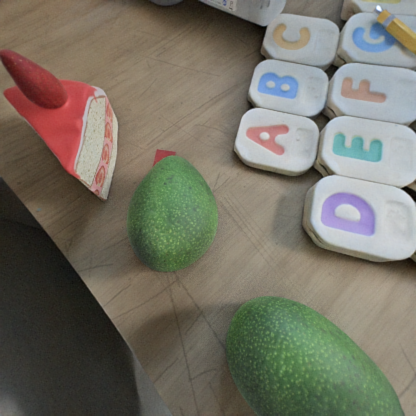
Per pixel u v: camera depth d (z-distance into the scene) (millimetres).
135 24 289
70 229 210
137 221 147
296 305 148
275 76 259
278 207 221
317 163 226
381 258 193
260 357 128
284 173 229
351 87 243
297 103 246
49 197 219
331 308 194
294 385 120
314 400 118
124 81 264
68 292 521
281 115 241
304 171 225
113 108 252
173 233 141
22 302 393
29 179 224
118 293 194
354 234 195
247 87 265
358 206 204
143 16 293
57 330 410
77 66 268
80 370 391
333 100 235
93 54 274
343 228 198
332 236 194
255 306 149
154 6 299
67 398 339
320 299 196
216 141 243
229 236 211
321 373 120
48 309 429
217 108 256
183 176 162
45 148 235
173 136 243
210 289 196
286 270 202
